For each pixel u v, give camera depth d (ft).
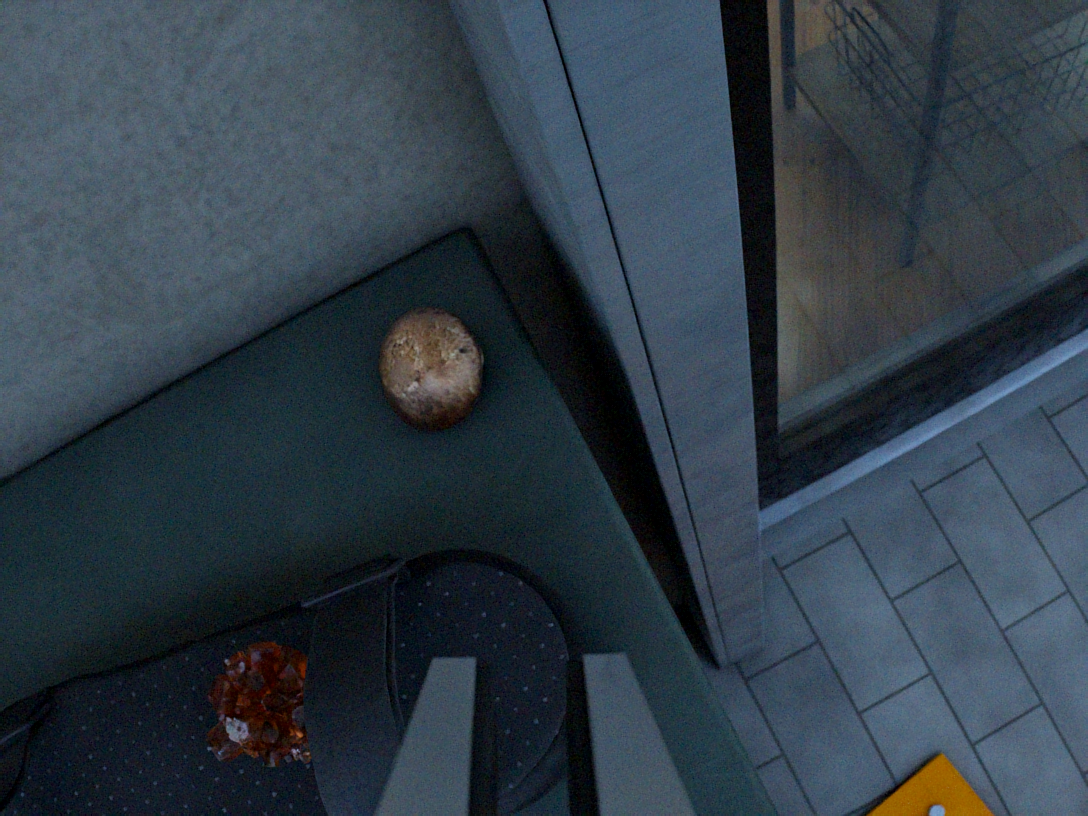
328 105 1.279
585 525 1.375
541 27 0.879
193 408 1.557
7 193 1.153
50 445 1.600
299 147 1.318
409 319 1.407
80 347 1.443
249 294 1.520
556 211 1.264
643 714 0.356
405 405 1.402
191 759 1.193
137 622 1.451
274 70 1.192
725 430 1.889
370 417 1.492
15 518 1.556
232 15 1.098
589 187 1.106
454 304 1.530
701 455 1.944
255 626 1.242
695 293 1.406
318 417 1.509
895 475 4.334
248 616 1.421
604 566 1.350
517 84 0.986
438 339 1.385
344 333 1.550
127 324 1.450
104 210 1.252
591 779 0.331
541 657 1.159
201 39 1.106
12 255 1.237
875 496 4.321
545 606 1.182
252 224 1.399
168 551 1.481
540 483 1.407
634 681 0.376
